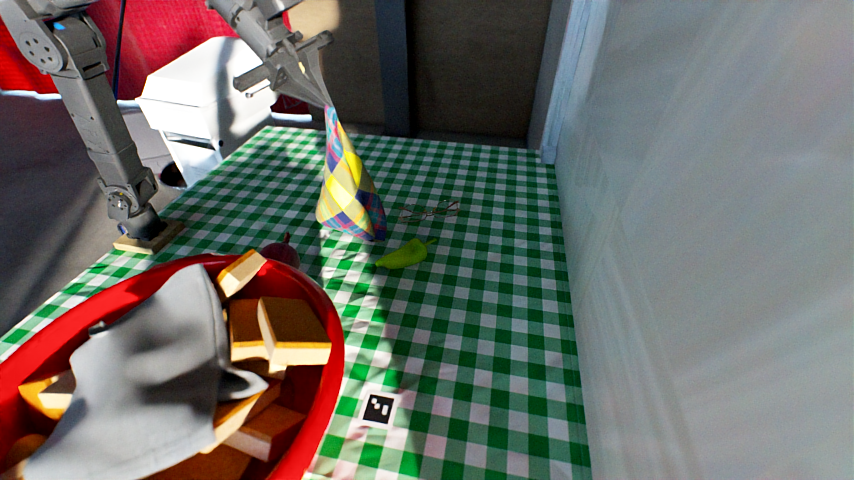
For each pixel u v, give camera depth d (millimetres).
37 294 1674
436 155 1055
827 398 169
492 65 2575
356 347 579
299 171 988
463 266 715
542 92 2171
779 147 217
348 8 2521
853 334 161
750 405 214
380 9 2334
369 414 500
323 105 519
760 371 210
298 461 335
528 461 456
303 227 807
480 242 768
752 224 231
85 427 320
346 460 457
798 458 179
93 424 321
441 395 520
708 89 300
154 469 324
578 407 507
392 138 1138
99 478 311
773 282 209
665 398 305
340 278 691
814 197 189
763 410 204
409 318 621
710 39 307
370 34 2602
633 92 472
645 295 366
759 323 215
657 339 331
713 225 271
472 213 845
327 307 465
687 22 351
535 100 2559
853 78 176
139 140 2248
